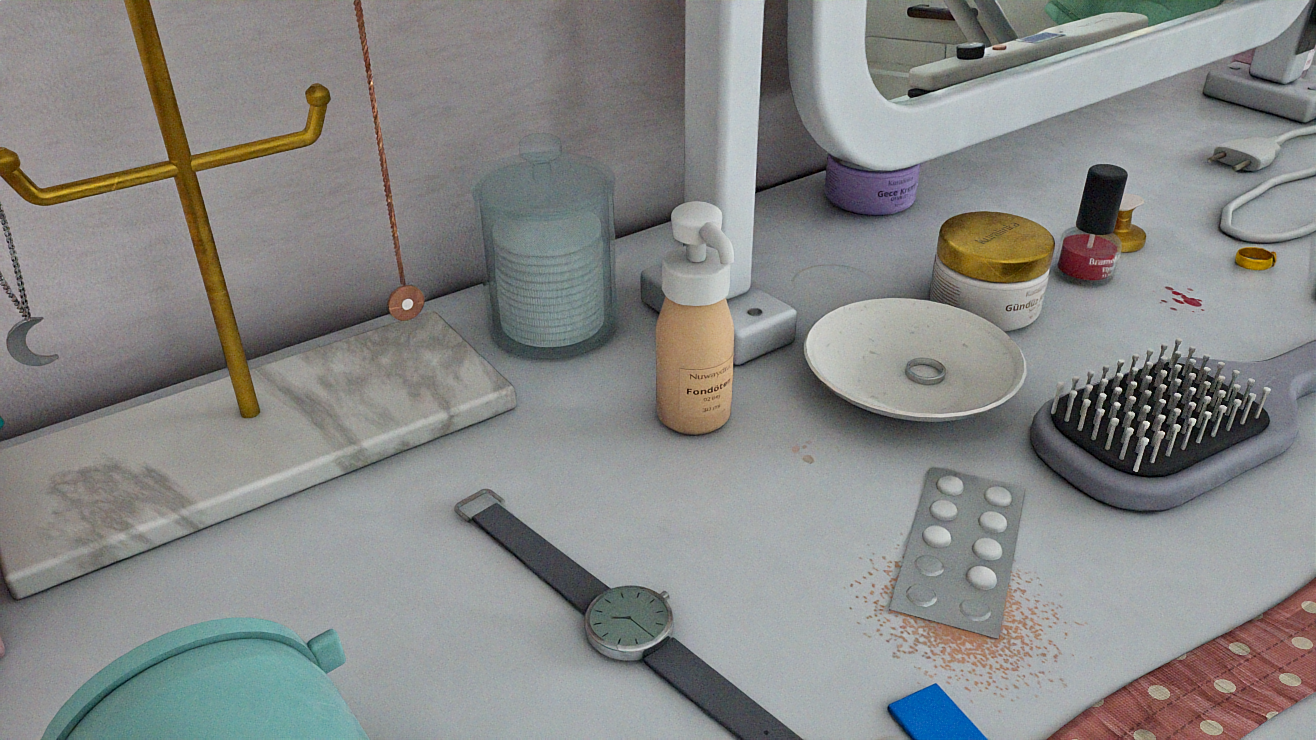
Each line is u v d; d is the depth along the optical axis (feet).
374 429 1.626
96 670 1.298
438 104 1.940
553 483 1.587
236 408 1.674
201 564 1.450
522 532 1.483
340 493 1.572
